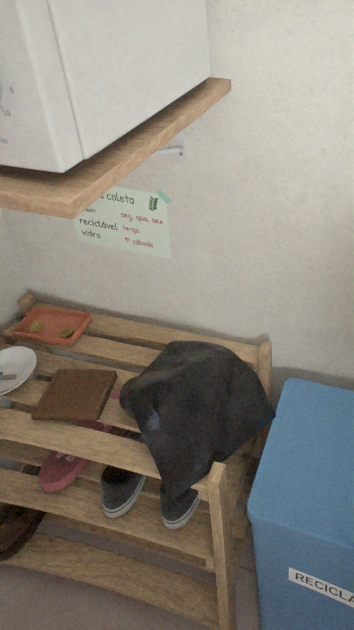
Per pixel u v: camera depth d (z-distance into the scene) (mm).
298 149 754
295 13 660
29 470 1107
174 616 991
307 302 896
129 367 1133
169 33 564
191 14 612
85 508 867
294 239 838
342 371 953
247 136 768
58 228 981
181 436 752
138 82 512
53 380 865
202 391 810
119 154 488
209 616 892
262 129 755
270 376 958
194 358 867
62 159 415
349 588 756
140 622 990
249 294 927
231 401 839
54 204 410
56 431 799
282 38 680
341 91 693
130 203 899
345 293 862
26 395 859
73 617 1007
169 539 822
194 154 812
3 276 1028
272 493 754
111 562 958
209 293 954
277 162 775
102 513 859
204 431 765
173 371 807
